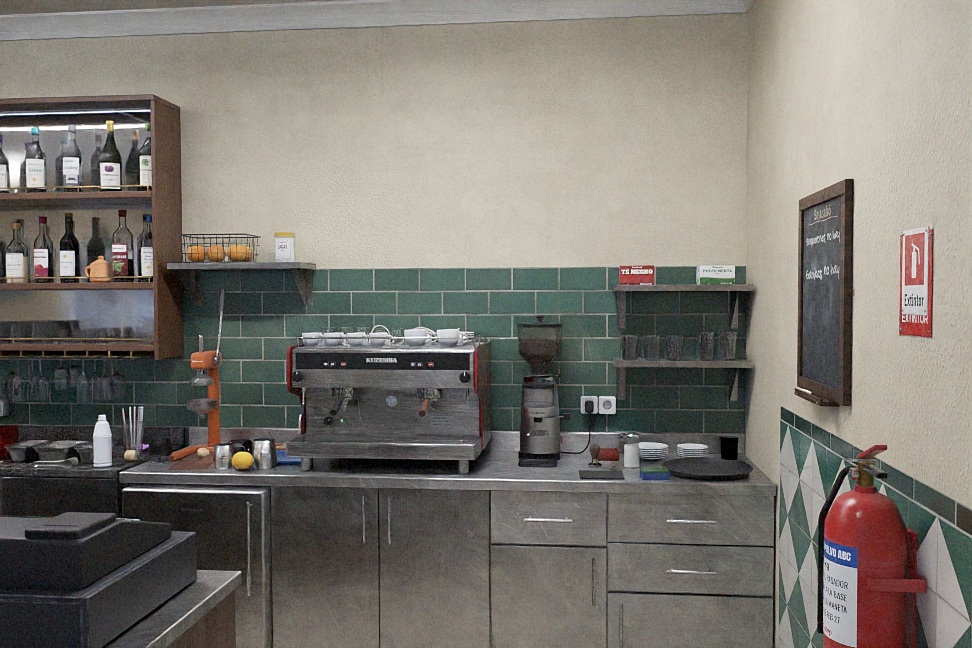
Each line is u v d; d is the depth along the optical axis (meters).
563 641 3.115
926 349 1.707
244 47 3.770
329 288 3.766
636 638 3.087
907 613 1.793
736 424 3.600
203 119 3.800
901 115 1.841
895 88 1.876
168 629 1.574
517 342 3.686
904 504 1.822
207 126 3.799
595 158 3.625
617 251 3.628
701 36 3.562
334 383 3.242
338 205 3.749
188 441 3.858
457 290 3.706
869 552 1.712
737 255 3.577
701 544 3.066
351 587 3.192
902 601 1.731
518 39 3.642
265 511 3.179
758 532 3.029
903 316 1.822
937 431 1.654
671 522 3.016
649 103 3.594
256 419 3.821
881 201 1.964
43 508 3.328
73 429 3.891
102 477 3.295
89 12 3.760
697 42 3.565
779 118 2.979
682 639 3.069
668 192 3.598
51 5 3.684
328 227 3.757
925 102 1.712
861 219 2.104
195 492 3.189
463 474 3.191
